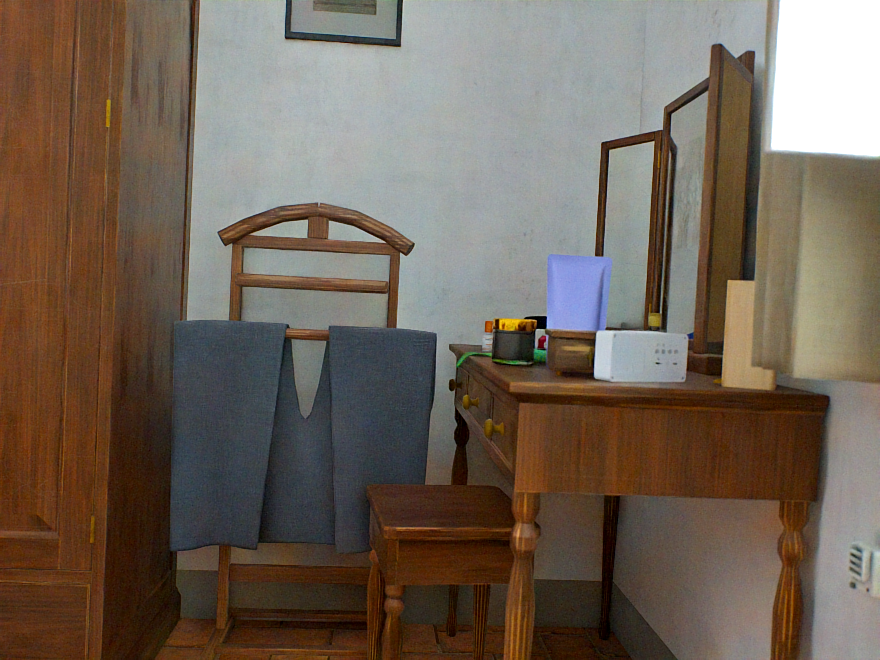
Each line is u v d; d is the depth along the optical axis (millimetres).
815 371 929
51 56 1567
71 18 1573
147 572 1945
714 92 1307
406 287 2229
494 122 2229
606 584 2210
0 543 1591
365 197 2212
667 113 1902
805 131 777
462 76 2219
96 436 1599
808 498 1234
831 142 778
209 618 2222
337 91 2197
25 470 1591
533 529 1217
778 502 1386
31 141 1570
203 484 1878
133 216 1703
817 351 928
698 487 1221
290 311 2209
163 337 1986
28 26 1562
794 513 1237
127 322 1698
